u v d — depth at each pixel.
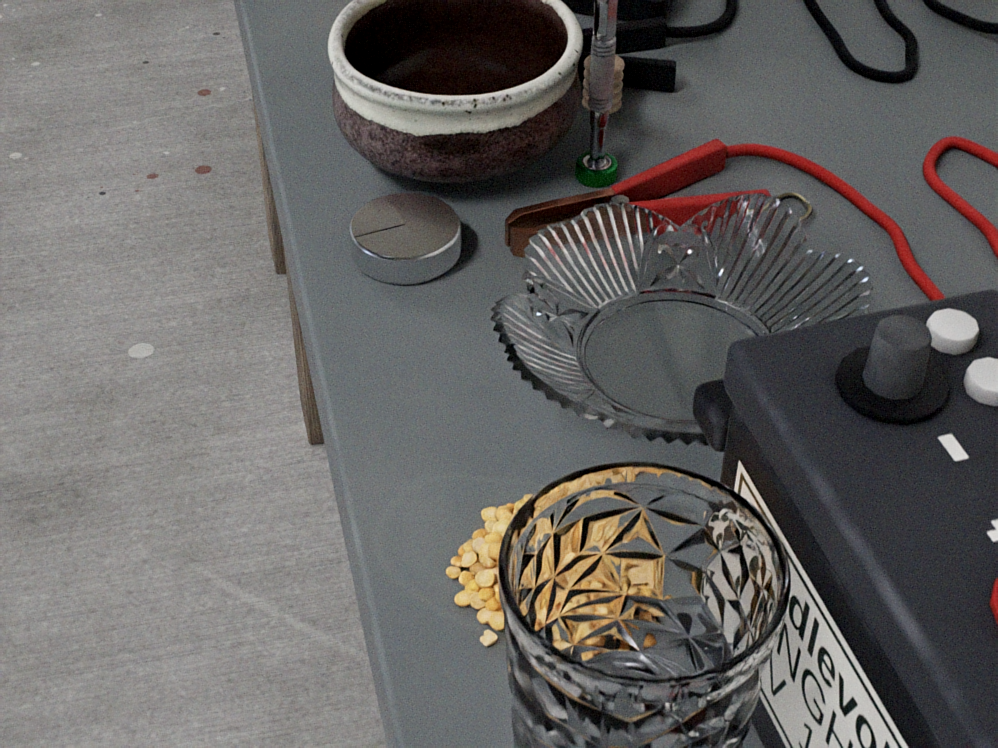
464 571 0.555
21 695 1.486
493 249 0.702
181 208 2.074
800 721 0.463
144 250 2.006
